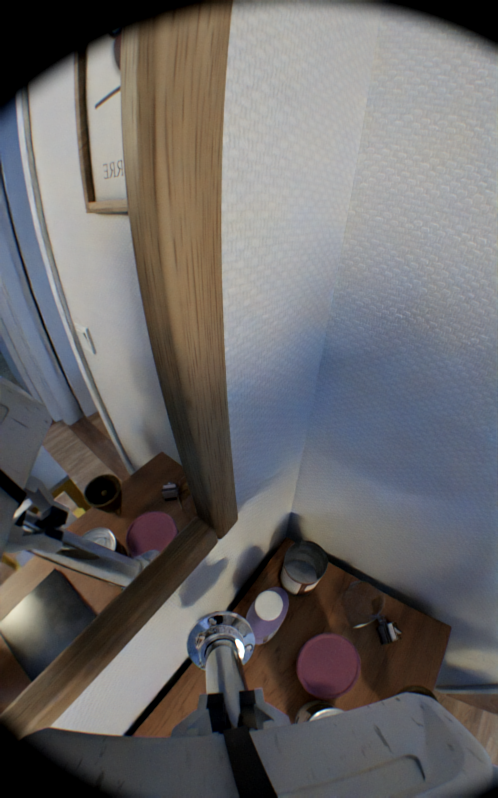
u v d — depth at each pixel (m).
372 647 0.421
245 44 0.068
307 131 0.127
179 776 0.061
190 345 0.107
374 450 0.355
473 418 0.259
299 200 0.155
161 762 0.066
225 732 0.088
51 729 0.068
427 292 0.221
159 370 0.113
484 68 0.100
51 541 0.092
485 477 0.285
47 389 0.073
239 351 0.179
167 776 0.060
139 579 0.161
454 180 0.161
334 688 0.315
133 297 0.087
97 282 0.074
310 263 0.205
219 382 0.135
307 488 0.487
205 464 0.157
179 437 0.144
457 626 0.495
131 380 0.102
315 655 0.349
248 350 0.187
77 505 0.100
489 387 0.234
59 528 0.094
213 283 0.102
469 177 0.154
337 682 0.321
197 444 0.143
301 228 0.172
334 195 0.186
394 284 0.233
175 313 0.095
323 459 0.419
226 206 0.114
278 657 0.401
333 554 0.581
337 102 0.131
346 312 0.273
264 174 0.121
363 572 0.559
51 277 0.061
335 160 0.164
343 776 0.062
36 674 0.096
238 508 0.299
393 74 0.131
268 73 0.085
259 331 0.188
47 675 0.104
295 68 0.093
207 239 0.089
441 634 0.437
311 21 0.077
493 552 0.334
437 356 0.247
